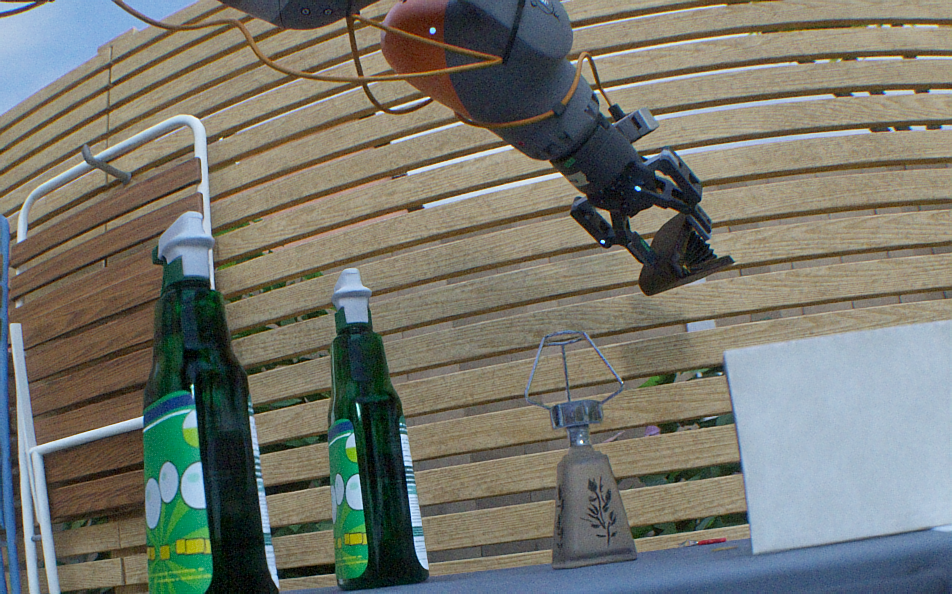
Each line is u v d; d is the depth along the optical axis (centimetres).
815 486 35.6
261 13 55.7
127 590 126.2
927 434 32.4
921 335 32.1
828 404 35.1
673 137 86.4
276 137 112.5
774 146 80.2
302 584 109.5
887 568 24.8
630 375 90.0
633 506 90.0
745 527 83.8
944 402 31.7
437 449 101.1
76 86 135.9
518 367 96.3
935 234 70.7
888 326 74.8
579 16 91.1
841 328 77.8
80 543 128.4
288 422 110.6
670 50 85.7
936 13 65.5
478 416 98.7
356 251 106.2
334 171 107.9
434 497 101.1
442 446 100.8
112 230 115.9
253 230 113.9
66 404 122.0
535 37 54.7
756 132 81.3
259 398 112.9
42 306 122.7
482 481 98.3
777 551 37.0
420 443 102.1
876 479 34.0
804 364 35.6
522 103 61.3
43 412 124.6
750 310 83.2
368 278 105.4
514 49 55.7
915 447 32.8
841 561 25.8
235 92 116.2
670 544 87.9
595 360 91.9
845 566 25.6
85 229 118.8
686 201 67.5
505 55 56.2
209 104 118.5
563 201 93.3
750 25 80.1
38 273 123.5
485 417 98.3
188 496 50.9
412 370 103.0
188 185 109.8
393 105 105.2
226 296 116.3
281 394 111.2
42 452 122.7
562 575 46.2
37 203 136.5
